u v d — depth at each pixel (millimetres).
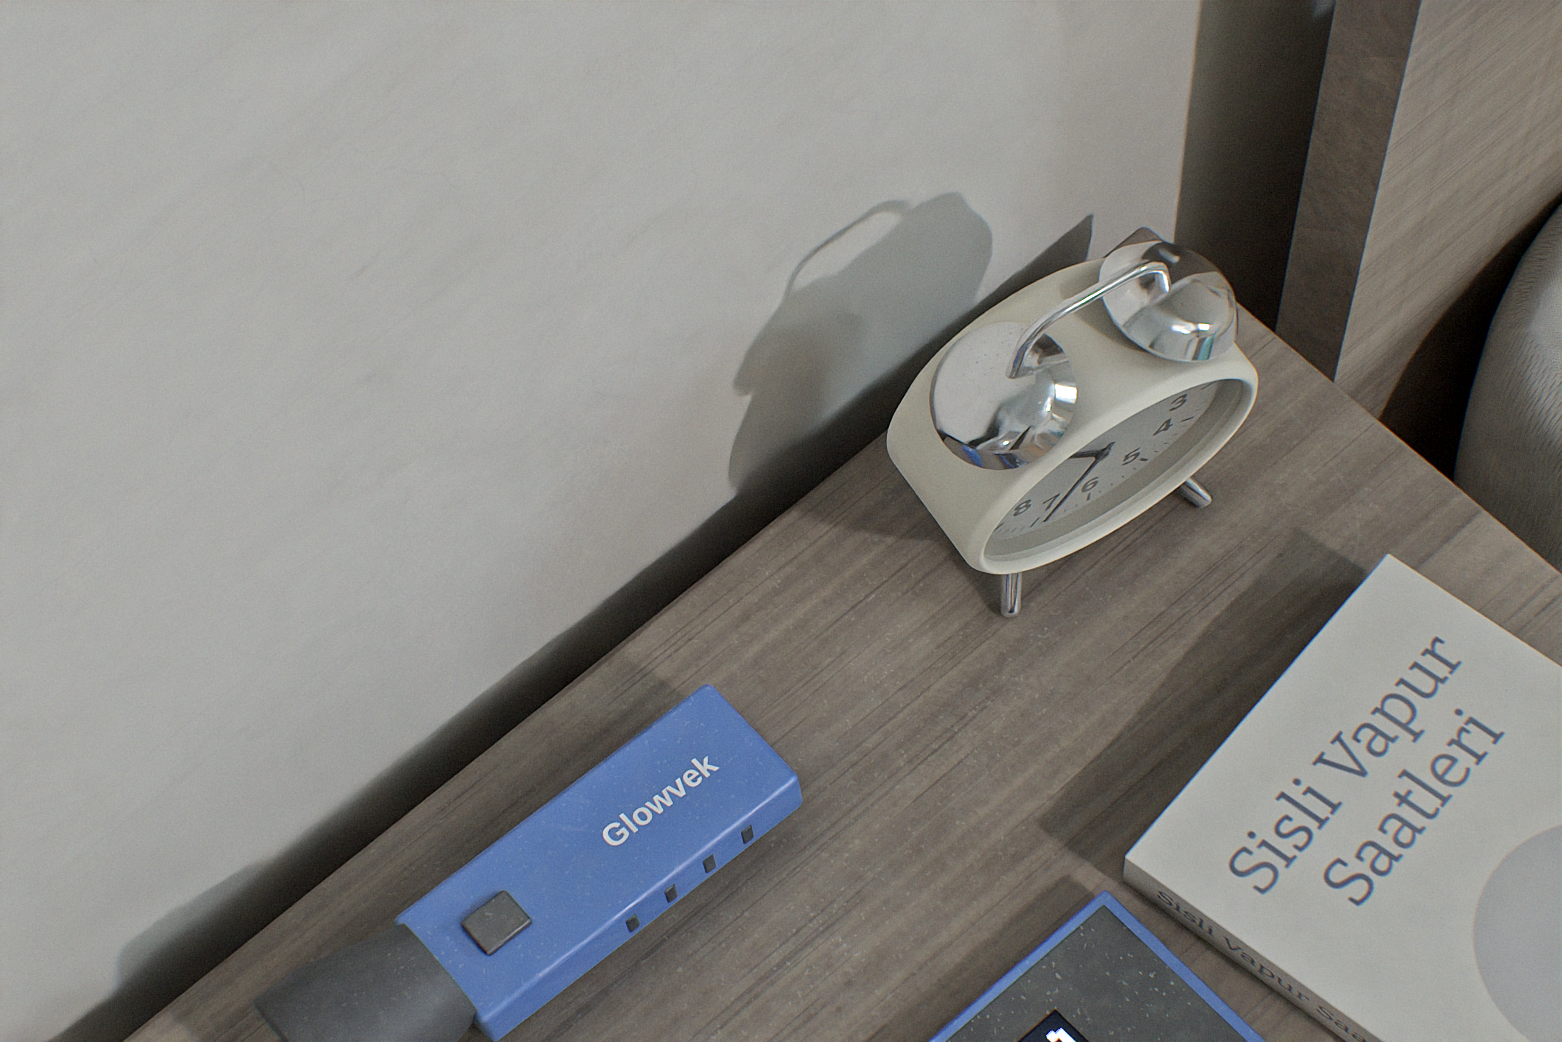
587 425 845
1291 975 840
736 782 868
